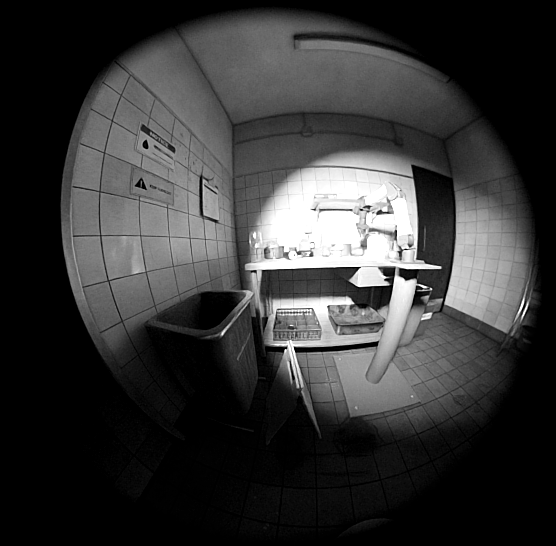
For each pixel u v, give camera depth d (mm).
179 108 334
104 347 204
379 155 852
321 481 194
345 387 652
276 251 1036
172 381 441
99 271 222
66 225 111
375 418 404
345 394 603
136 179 293
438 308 1111
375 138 794
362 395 561
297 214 1192
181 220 584
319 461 281
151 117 233
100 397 360
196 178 646
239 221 1294
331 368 851
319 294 1354
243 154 1091
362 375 705
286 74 416
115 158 189
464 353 438
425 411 297
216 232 952
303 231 1225
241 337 490
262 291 1446
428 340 777
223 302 677
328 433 406
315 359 975
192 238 688
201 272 779
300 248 1101
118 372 224
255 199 1212
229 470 253
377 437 305
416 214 931
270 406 513
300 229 1225
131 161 249
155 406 311
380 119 686
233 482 204
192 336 296
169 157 410
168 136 359
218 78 398
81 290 164
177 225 560
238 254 1385
